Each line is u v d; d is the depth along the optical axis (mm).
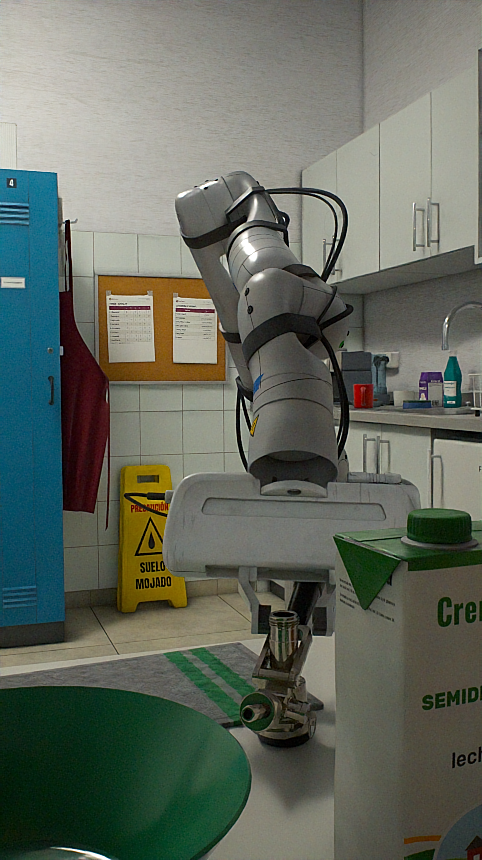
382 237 3156
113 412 3641
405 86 3602
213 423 3796
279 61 3825
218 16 3717
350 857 357
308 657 767
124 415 3656
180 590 3630
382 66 3790
